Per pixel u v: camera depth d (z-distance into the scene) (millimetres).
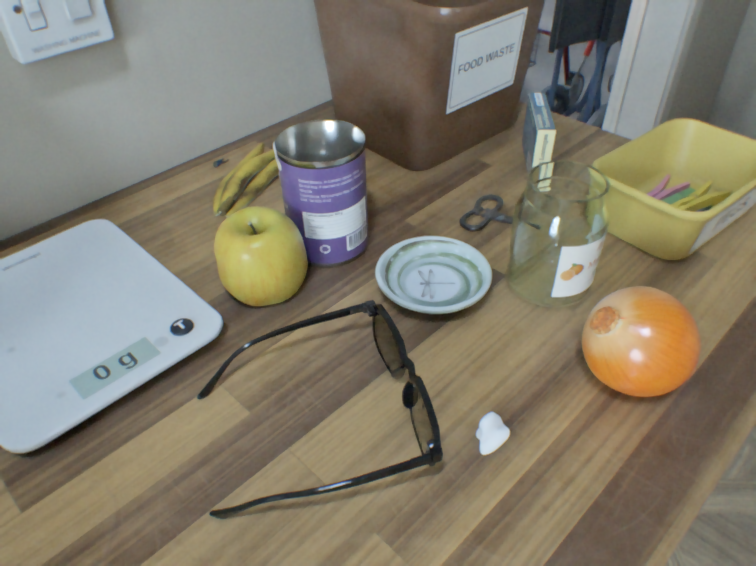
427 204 622
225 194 627
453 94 626
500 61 651
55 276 522
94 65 584
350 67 652
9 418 409
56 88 569
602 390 435
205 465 398
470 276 518
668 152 635
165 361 444
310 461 398
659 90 1701
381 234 585
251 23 684
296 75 762
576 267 466
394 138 659
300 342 480
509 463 393
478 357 462
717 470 388
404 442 407
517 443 404
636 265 539
